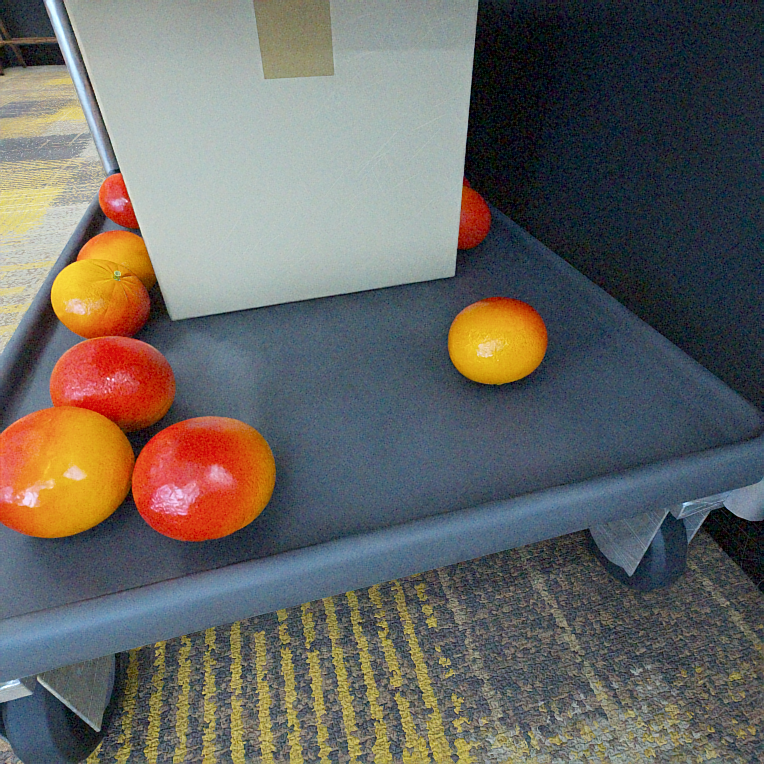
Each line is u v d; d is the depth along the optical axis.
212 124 0.333
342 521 0.254
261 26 0.309
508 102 0.655
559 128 0.560
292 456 0.290
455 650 0.365
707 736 0.321
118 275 0.360
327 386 0.341
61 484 0.219
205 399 0.332
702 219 0.401
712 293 0.404
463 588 0.402
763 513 0.296
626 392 0.333
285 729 0.327
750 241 0.365
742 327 0.384
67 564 0.237
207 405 0.327
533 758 0.313
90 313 0.347
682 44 0.391
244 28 0.307
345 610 0.389
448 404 0.325
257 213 0.377
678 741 0.319
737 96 0.356
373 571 0.231
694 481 0.262
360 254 0.424
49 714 0.264
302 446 0.297
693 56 0.384
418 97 0.362
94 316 0.349
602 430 0.304
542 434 0.302
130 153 0.329
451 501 0.264
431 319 0.409
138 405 0.273
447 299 0.435
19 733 0.261
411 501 0.264
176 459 0.211
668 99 0.413
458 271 0.478
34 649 0.198
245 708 0.337
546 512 0.241
